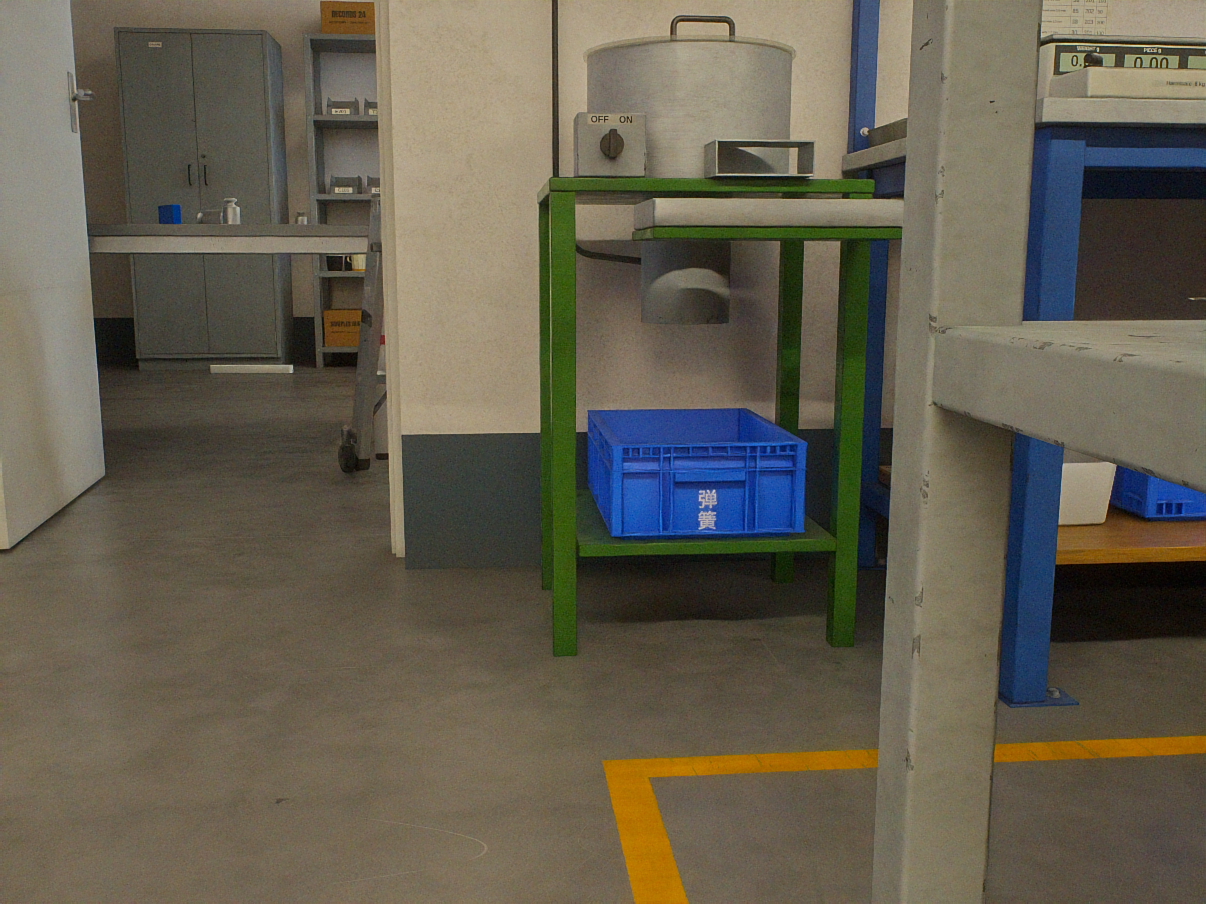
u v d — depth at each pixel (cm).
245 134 607.4
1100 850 117.5
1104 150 144.3
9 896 108.9
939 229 41.0
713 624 190.3
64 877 112.3
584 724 149.3
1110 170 214.1
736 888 110.4
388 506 281.2
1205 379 26.0
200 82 600.8
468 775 134.5
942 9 40.0
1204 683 163.9
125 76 596.8
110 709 154.2
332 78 650.2
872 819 124.0
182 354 623.9
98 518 268.0
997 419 36.6
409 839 119.7
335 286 670.2
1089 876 112.6
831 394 226.2
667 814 125.1
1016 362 35.2
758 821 123.5
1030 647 154.0
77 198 297.8
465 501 222.8
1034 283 146.8
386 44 215.7
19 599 204.1
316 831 121.3
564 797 129.0
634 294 219.0
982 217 41.0
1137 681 164.7
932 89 41.0
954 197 40.8
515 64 209.6
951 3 39.6
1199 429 26.2
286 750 141.3
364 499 289.4
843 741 144.1
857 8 209.8
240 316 623.4
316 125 638.2
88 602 202.3
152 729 147.6
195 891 109.8
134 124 601.2
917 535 43.1
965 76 40.1
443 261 214.5
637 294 219.1
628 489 172.0
